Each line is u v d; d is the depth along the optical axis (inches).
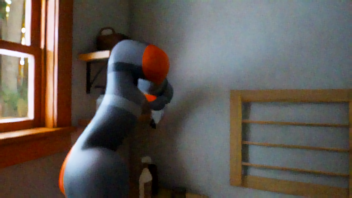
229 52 50.52
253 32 48.39
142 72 29.26
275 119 46.35
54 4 38.72
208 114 52.38
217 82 51.59
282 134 45.75
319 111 43.03
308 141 43.75
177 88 55.77
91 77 47.68
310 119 43.66
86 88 46.19
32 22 39.20
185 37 55.04
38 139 35.26
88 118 45.87
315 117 43.31
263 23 47.54
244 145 48.89
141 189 46.02
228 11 50.70
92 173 21.28
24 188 33.58
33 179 34.99
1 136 30.02
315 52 43.43
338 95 41.16
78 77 44.18
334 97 41.43
